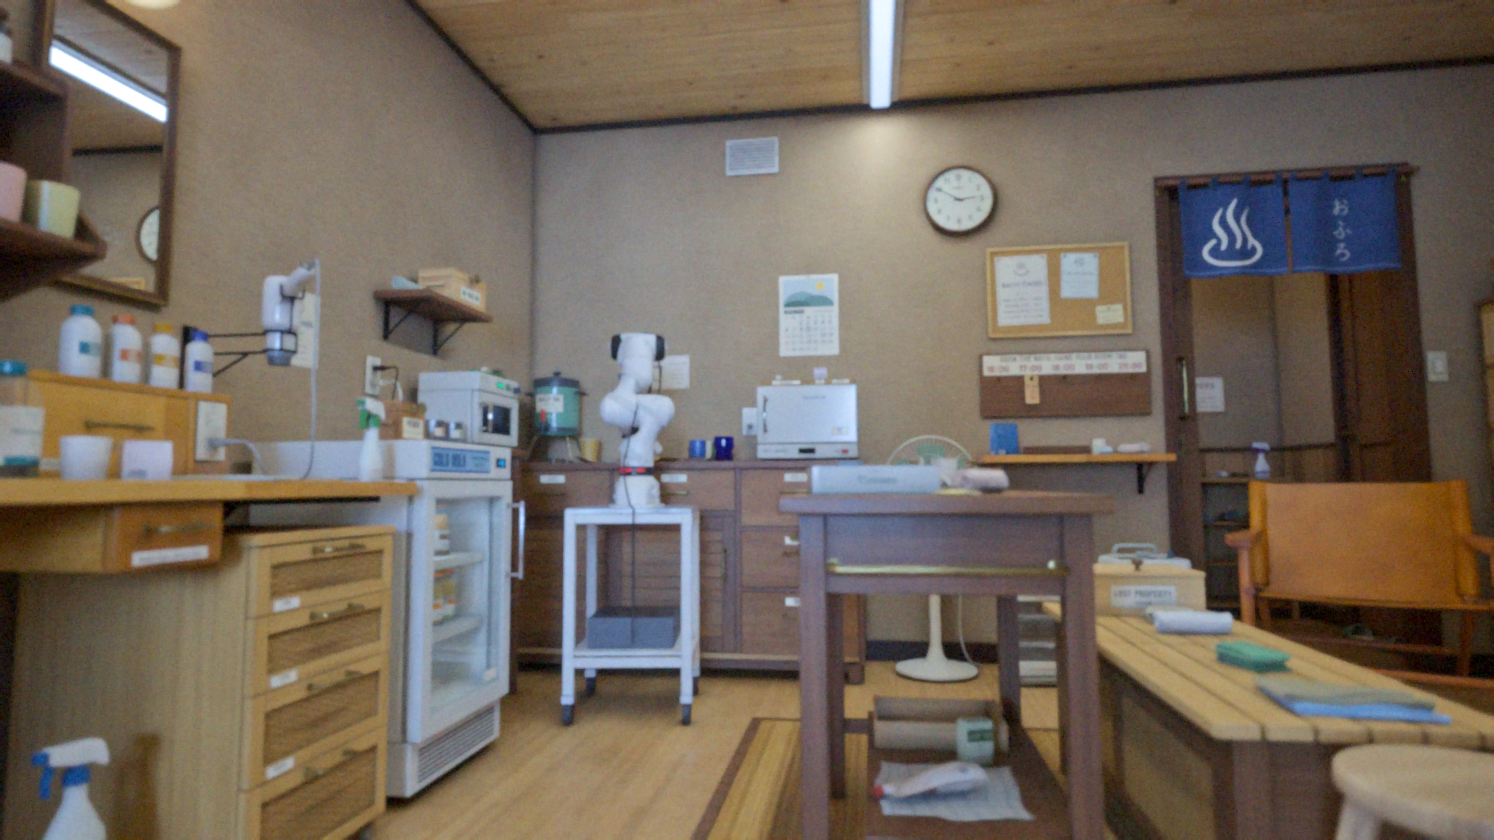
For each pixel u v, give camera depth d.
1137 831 1.729
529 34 3.036
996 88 3.471
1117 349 3.368
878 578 1.284
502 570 2.308
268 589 1.402
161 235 1.783
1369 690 1.095
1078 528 1.237
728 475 3.131
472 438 2.686
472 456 2.145
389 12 2.681
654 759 2.200
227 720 1.362
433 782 2.038
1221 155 3.365
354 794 1.633
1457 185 3.220
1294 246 3.247
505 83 3.404
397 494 1.780
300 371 2.232
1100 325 3.376
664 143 3.740
